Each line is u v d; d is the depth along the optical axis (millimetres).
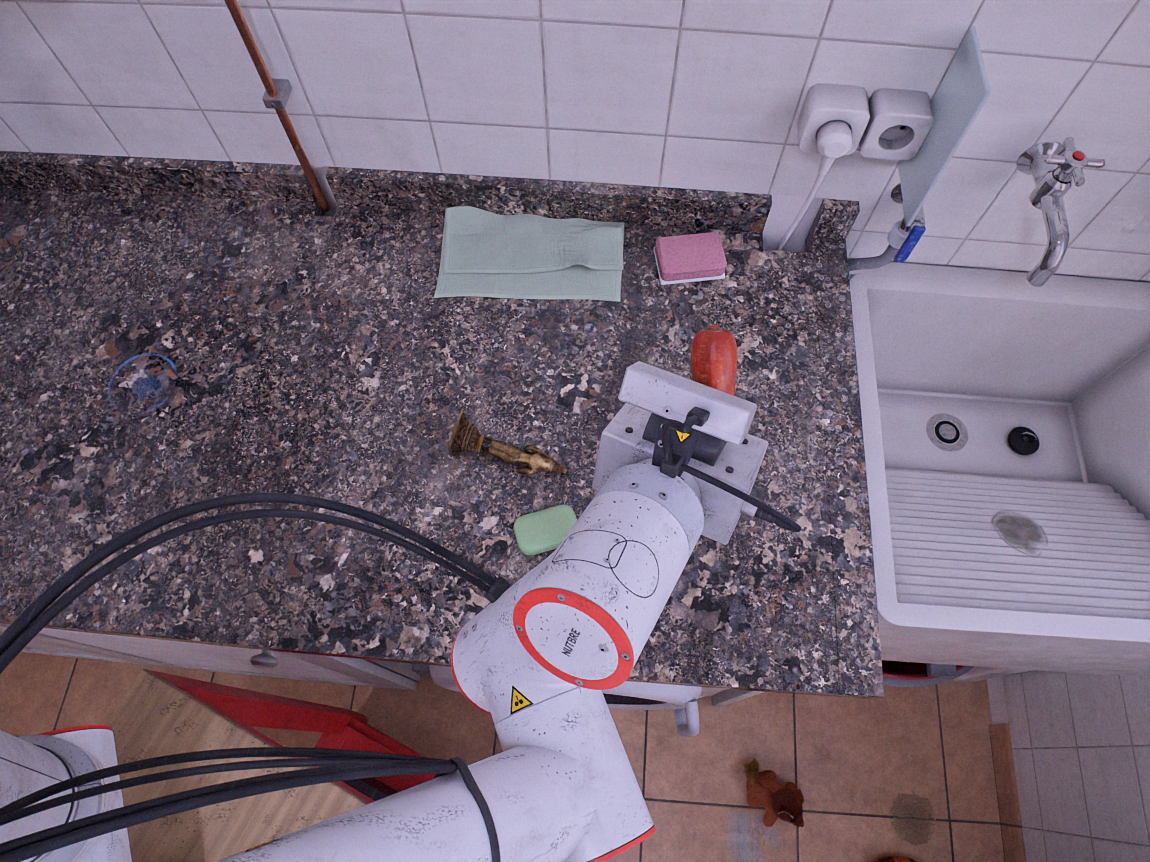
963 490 1160
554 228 1028
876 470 949
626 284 993
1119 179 905
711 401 478
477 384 928
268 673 1549
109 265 1000
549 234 1020
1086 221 978
